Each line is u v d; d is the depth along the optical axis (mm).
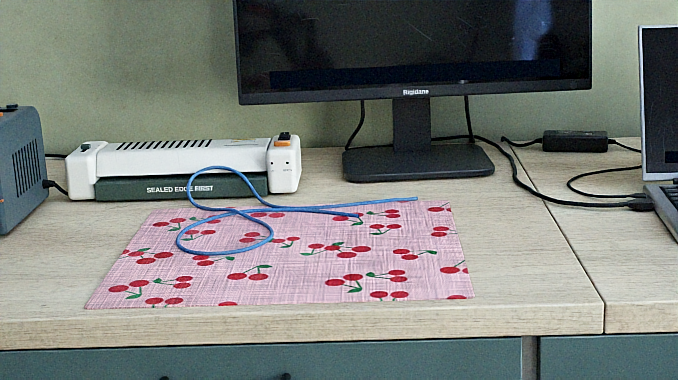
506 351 1050
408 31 1528
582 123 1763
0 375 1074
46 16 1740
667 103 1400
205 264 1191
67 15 1738
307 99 1544
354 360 1058
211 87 1764
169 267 1186
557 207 1360
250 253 1223
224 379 1068
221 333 1053
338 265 1169
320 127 1778
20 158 1384
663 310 1032
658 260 1146
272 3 1517
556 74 1544
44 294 1122
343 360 1058
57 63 1761
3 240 1321
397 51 1533
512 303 1040
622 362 1050
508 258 1173
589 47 1539
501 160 1623
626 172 1520
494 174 1540
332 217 1353
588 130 1766
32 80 1770
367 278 1124
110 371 1069
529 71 1542
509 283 1096
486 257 1179
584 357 1050
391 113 1768
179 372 1067
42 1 1733
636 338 1042
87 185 1473
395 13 1523
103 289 1125
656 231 1245
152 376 1069
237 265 1183
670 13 1709
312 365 1061
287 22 1522
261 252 1225
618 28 1718
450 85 1545
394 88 1544
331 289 1095
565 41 1536
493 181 1502
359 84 1540
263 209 1388
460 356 1053
